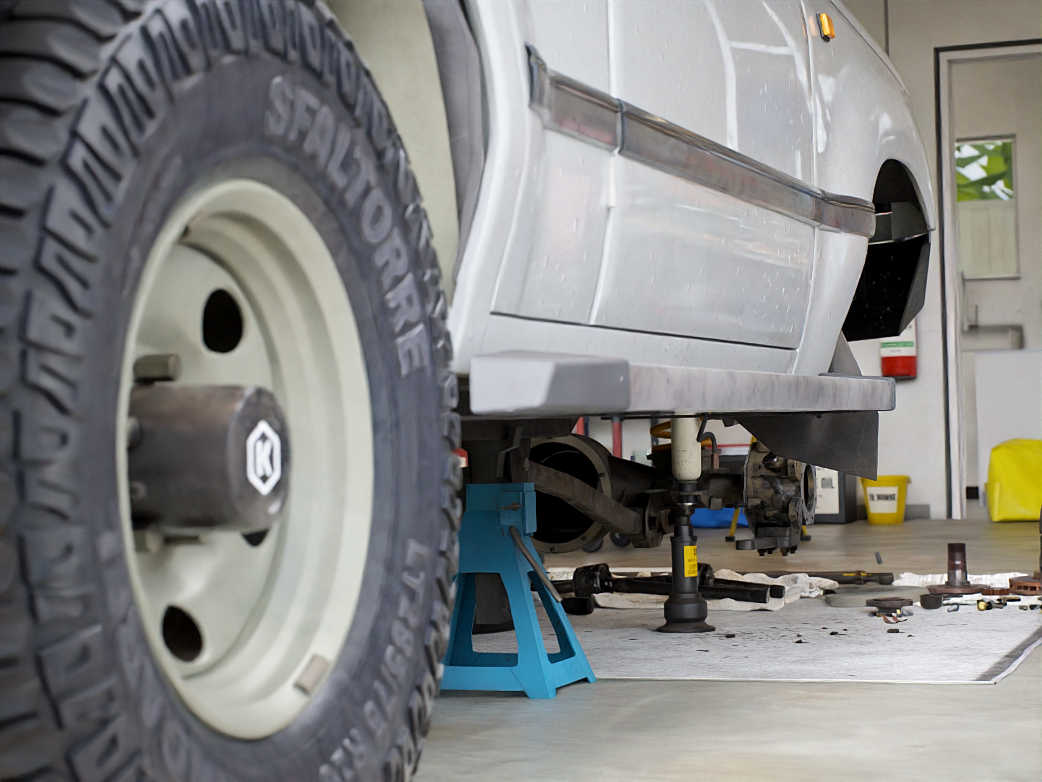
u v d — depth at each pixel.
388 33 2.232
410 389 1.999
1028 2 9.315
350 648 1.902
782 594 5.283
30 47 1.483
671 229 2.901
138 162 1.531
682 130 2.902
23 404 1.405
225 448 1.704
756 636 4.418
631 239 2.740
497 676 3.559
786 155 3.523
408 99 2.257
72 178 1.465
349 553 1.932
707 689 3.589
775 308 3.507
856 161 3.940
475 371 2.215
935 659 3.910
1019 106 12.079
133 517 1.748
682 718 3.242
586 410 2.253
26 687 1.404
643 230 2.783
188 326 1.825
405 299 1.982
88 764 1.453
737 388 2.739
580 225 2.549
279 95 1.747
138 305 1.580
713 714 3.277
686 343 3.072
